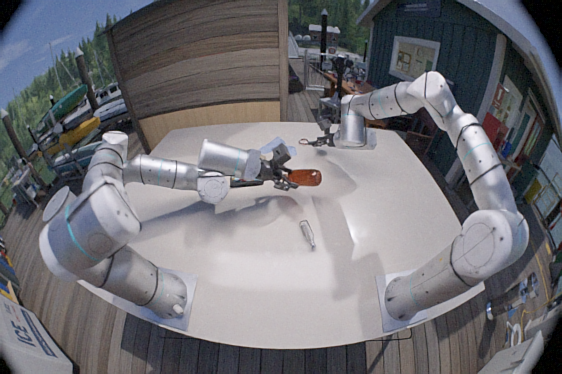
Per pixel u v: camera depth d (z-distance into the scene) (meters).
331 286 0.484
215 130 1.209
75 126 1.650
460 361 0.412
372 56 3.546
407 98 0.369
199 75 1.199
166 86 1.236
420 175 0.823
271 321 0.422
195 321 0.412
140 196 0.777
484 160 0.185
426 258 0.494
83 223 0.161
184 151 1.038
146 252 0.565
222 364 0.798
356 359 0.768
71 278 0.149
